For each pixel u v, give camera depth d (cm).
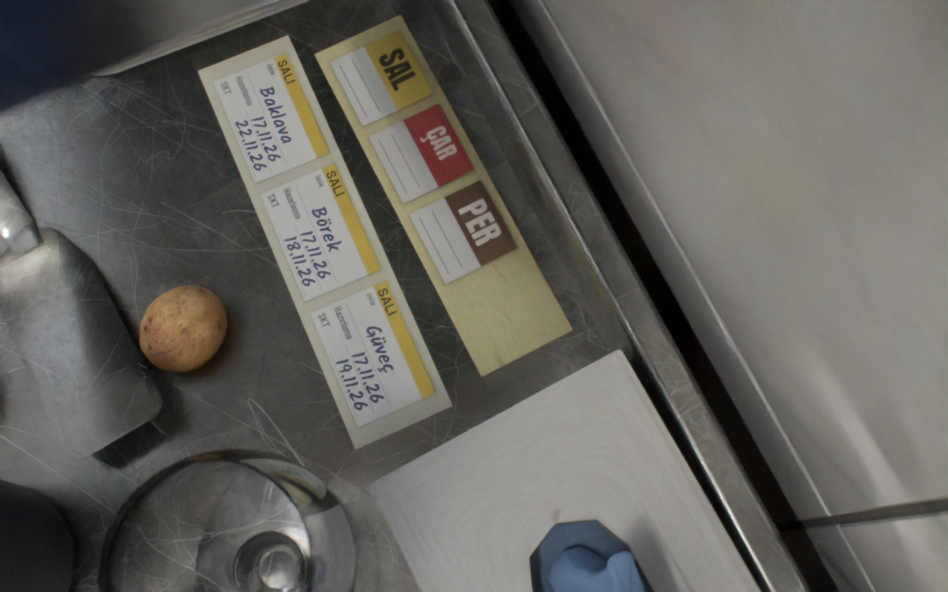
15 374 50.8
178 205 53.2
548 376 51.1
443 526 43.3
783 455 46.2
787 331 39.9
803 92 31.1
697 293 47.6
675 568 43.0
